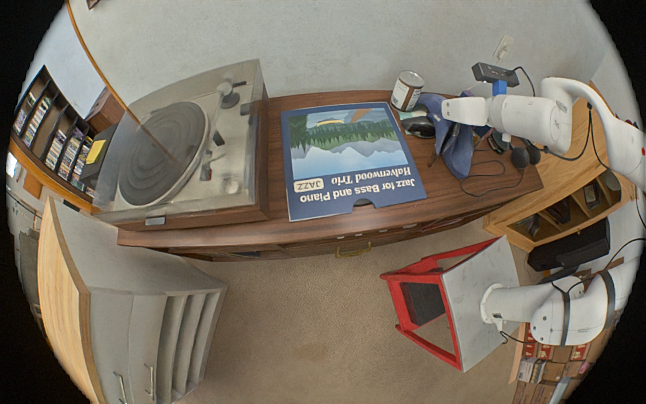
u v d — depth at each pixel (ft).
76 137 2.265
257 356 2.616
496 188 1.486
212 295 2.686
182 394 1.338
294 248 2.114
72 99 1.840
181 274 2.326
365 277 3.328
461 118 0.984
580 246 1.522
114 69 0.927
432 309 2.352
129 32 0.717
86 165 1.115
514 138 1.798
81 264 0.610
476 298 1.288
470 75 1.817
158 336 1.171
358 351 2.733
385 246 3.565
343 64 1.723
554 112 0.452
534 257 3.019
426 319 2.292
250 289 3.172
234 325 2.850
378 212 1.385
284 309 3.055
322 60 1.655
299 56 1.579
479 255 1.456
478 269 1.402
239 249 2.007
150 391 0.672
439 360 2.518
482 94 2.108
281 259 3.434
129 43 0.812
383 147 1.587
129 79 1.140
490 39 1.269
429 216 1.375
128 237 1.201
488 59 1.536
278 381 2.401
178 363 1.657
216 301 2.650
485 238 3.584
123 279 1.036
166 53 1.126
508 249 1.459
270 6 1.071
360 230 1.331
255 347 2.696
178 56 1.212
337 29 1.360
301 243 2.063
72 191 2.269
